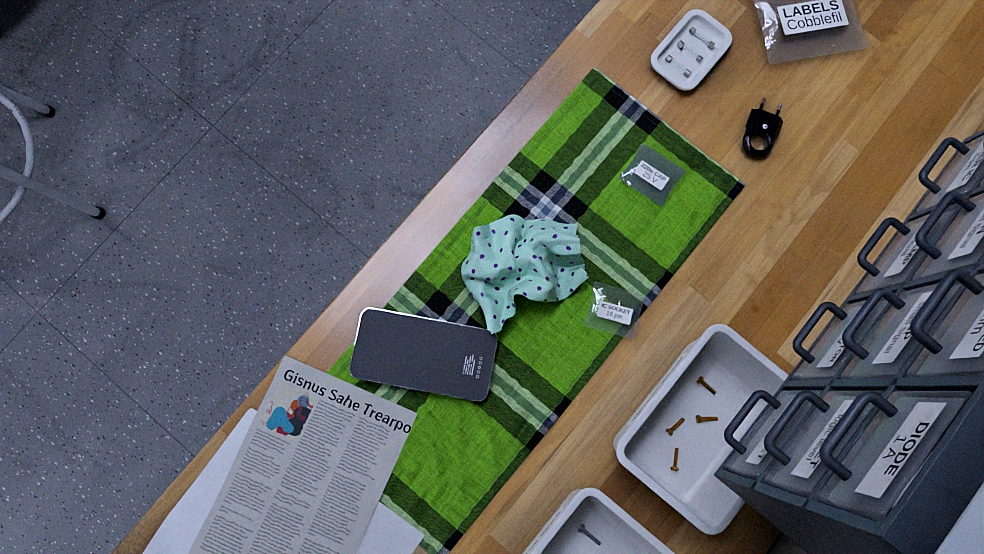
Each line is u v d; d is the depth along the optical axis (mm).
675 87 723
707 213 701
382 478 653
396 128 1652
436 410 667
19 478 1513
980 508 93
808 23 719
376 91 1665
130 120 1644
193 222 1609
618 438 632
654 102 720
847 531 307
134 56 1669
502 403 669
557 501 657
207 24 1685
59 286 1580
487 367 659
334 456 654
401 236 693
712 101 721
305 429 658
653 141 712
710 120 718
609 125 714
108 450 1526
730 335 603
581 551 647
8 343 1558
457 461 660
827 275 695
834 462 320
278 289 1588
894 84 728
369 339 661
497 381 672
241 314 1578
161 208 1612
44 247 1593
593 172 706
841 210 705
